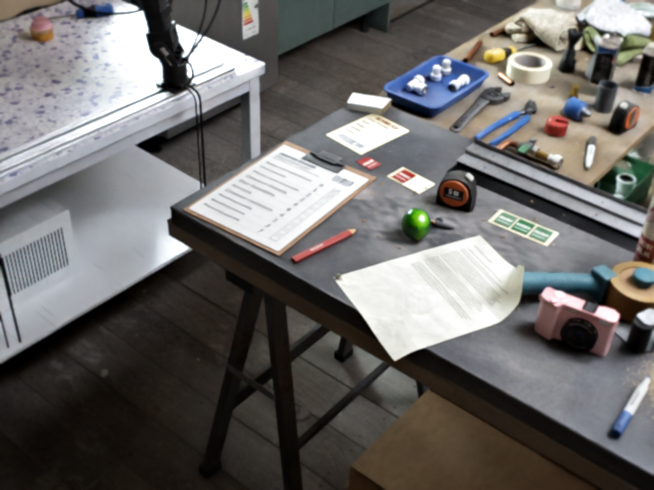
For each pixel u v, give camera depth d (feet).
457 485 5.537
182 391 7.720
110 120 6.588
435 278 4.932
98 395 7.650
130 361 7.988
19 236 7.099
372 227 5.309
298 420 7.495
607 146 6.651
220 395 6.403
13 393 7.636
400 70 12.825
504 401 4.306
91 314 8.470
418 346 4.497
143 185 8.894
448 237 5.254
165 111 6.910
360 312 4.692
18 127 6.594
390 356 4.707
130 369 7.909
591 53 7.947
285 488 6.334
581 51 7.973
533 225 5.365
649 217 4.790
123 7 8.427
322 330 7.220
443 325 4.629
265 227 5.248
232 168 10.602
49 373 7.838
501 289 4.880
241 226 5.248
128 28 8.052
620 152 6.588
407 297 4.797
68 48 7.683
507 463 5.687
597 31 8.064
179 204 5.433
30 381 7.756
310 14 12.136
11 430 7.312
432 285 4.887
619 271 4.764
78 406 7.545
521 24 8.045
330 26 12.612
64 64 7.438
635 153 9.227
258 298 5.806
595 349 4.490
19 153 6.229
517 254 5.145
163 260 7.950
